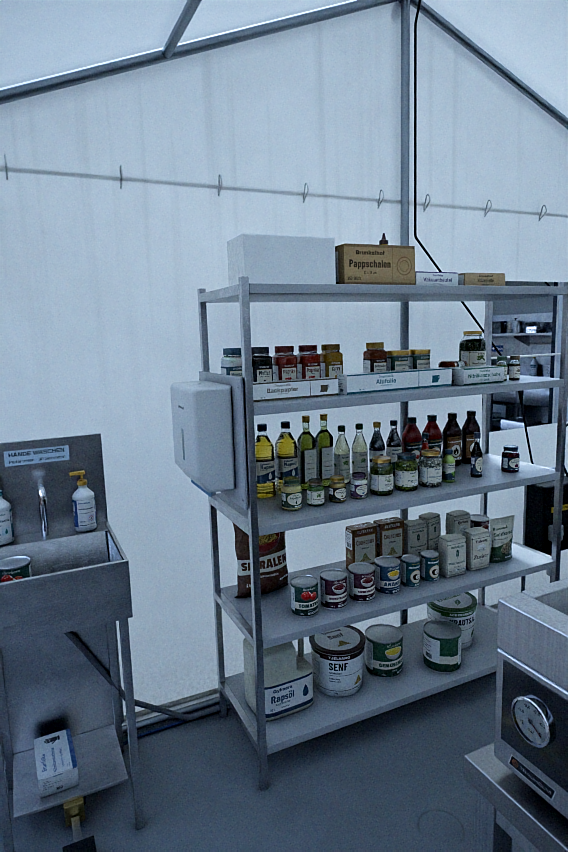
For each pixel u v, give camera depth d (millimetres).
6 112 1835
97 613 1659
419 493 2143
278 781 1993
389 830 1785
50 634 1610
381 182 2454
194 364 2211
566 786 726
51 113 1889
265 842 1755
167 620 2297
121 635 1711
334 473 2320
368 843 1741
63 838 1791
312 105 2276
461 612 2457
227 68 2115
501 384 2197
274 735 1996
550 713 739
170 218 2097
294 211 2298
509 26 2383
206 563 2339
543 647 740
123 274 2058
